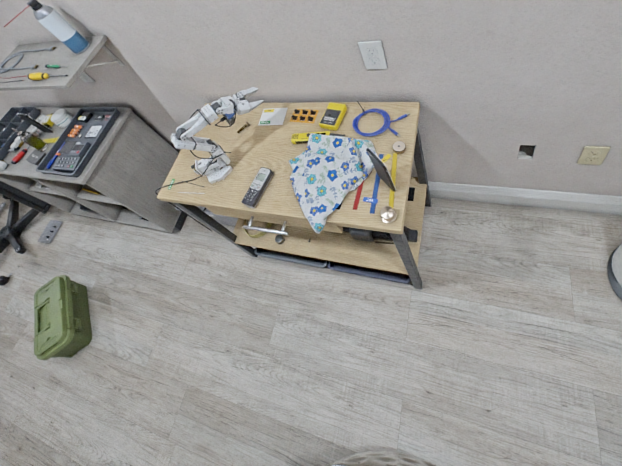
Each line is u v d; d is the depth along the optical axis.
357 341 1.536
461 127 1.297
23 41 1.561
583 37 0.883
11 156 1.887
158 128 1.962
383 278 1.599
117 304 2.018
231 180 1.274
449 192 1.701
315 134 1.227
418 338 1.471
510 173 1.464
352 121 1.250
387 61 1.119
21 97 2.085
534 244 1.528
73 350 1.891
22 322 2.159
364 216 1.040
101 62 1.544
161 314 1.897
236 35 1.192
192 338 1.771
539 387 1.273
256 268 1.874
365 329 1.552
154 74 1.518
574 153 1.257
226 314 1.786
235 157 1.330
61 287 1.976
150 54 1.404
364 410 1.394
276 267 1.843
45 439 1.724
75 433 1.695
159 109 1.772
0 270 2.469
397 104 1.230
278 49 1.198
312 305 1.679
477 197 1.673
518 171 1.437
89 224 2.445
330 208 1.068
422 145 1.456
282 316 1.694
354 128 1.210
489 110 1.185
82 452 1.638
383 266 1.443
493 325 1.415
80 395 1.790
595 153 1.220
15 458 1.719
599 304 1.349
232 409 1.540
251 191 1.187
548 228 1.546
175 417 1.594
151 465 1.520
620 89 0.984
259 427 1.472
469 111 1.215
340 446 1.356
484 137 1.311
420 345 1.455
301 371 1.539
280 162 1.250
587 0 0.806
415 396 1.368
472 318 1.451
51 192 2.122
